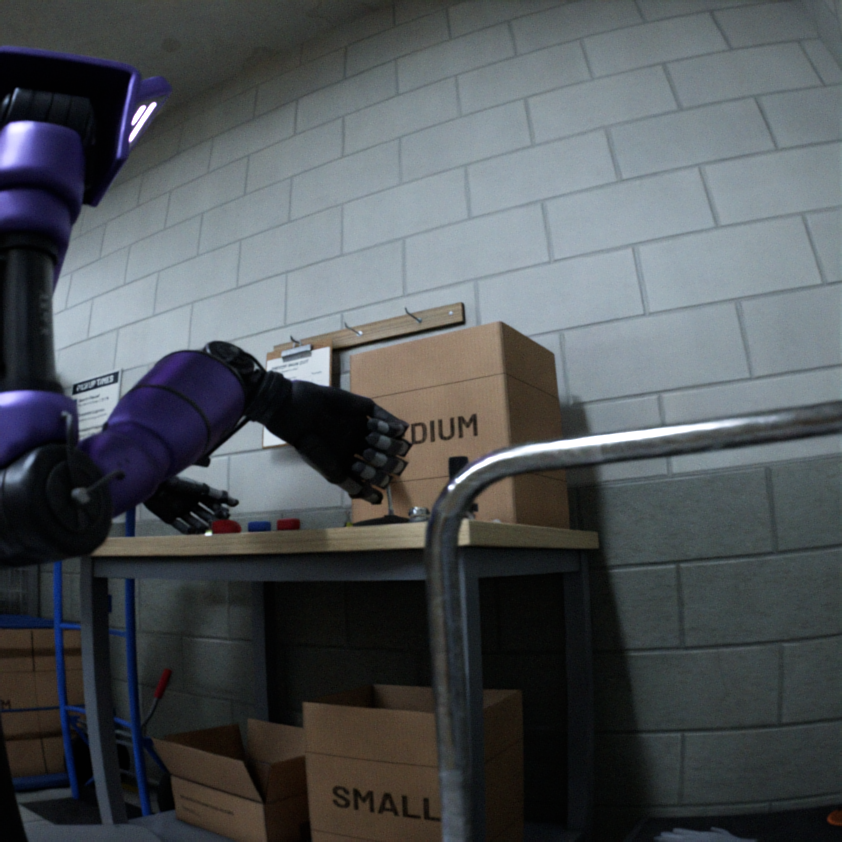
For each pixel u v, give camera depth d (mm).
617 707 1351
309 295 2039
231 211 2323
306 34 2352
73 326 2685
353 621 1720
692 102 1555
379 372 1404
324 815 1103
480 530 964
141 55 2361
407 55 2090
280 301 2094
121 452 675
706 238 1479
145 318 2429
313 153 2186
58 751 1878
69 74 723
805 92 1398
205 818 1272
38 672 1917
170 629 2037
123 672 2113
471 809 527
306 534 1067
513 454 555
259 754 1528
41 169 626
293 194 2183
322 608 1775
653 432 503
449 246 1828
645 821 1176
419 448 1314
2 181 611
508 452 559
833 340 1293
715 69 1536
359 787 1089
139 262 2538
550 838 1213
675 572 1365
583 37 1762
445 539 576
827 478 1247
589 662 1354
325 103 2224
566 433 1555
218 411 846
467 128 1890
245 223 2268
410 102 2027
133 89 742
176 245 2439
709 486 1370
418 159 1953
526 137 1783
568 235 1658
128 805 1572
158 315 2392
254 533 1120
